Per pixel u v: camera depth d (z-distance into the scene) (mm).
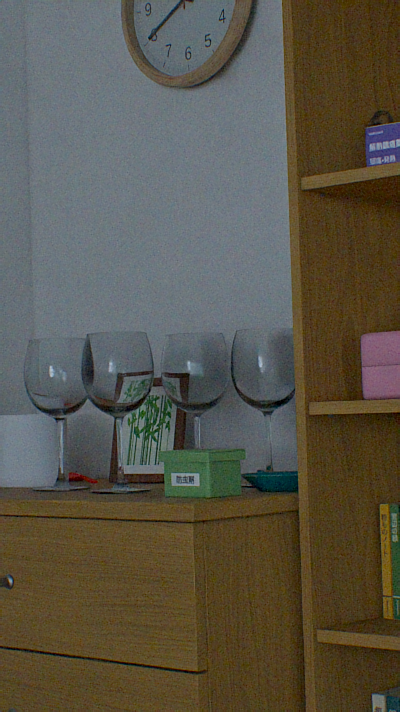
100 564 1977
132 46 2533
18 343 2756
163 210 2554
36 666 2065
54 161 2744
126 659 1944
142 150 2589
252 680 1924
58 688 2034
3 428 2403
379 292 2083
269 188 2393
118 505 1942
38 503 2050
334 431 2003
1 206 2743
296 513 1997
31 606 2072
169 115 2544
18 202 2770
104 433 2654
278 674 1959
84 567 1999
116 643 1957
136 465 2422
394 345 1948
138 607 1929
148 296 2579
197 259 2500
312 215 1990
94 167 2671
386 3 2122
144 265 2585
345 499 2012
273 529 1964
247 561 1927
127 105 2614
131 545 1938
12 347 2746
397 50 2135
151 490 2193
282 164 2374
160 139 2559
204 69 2421
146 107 2582
